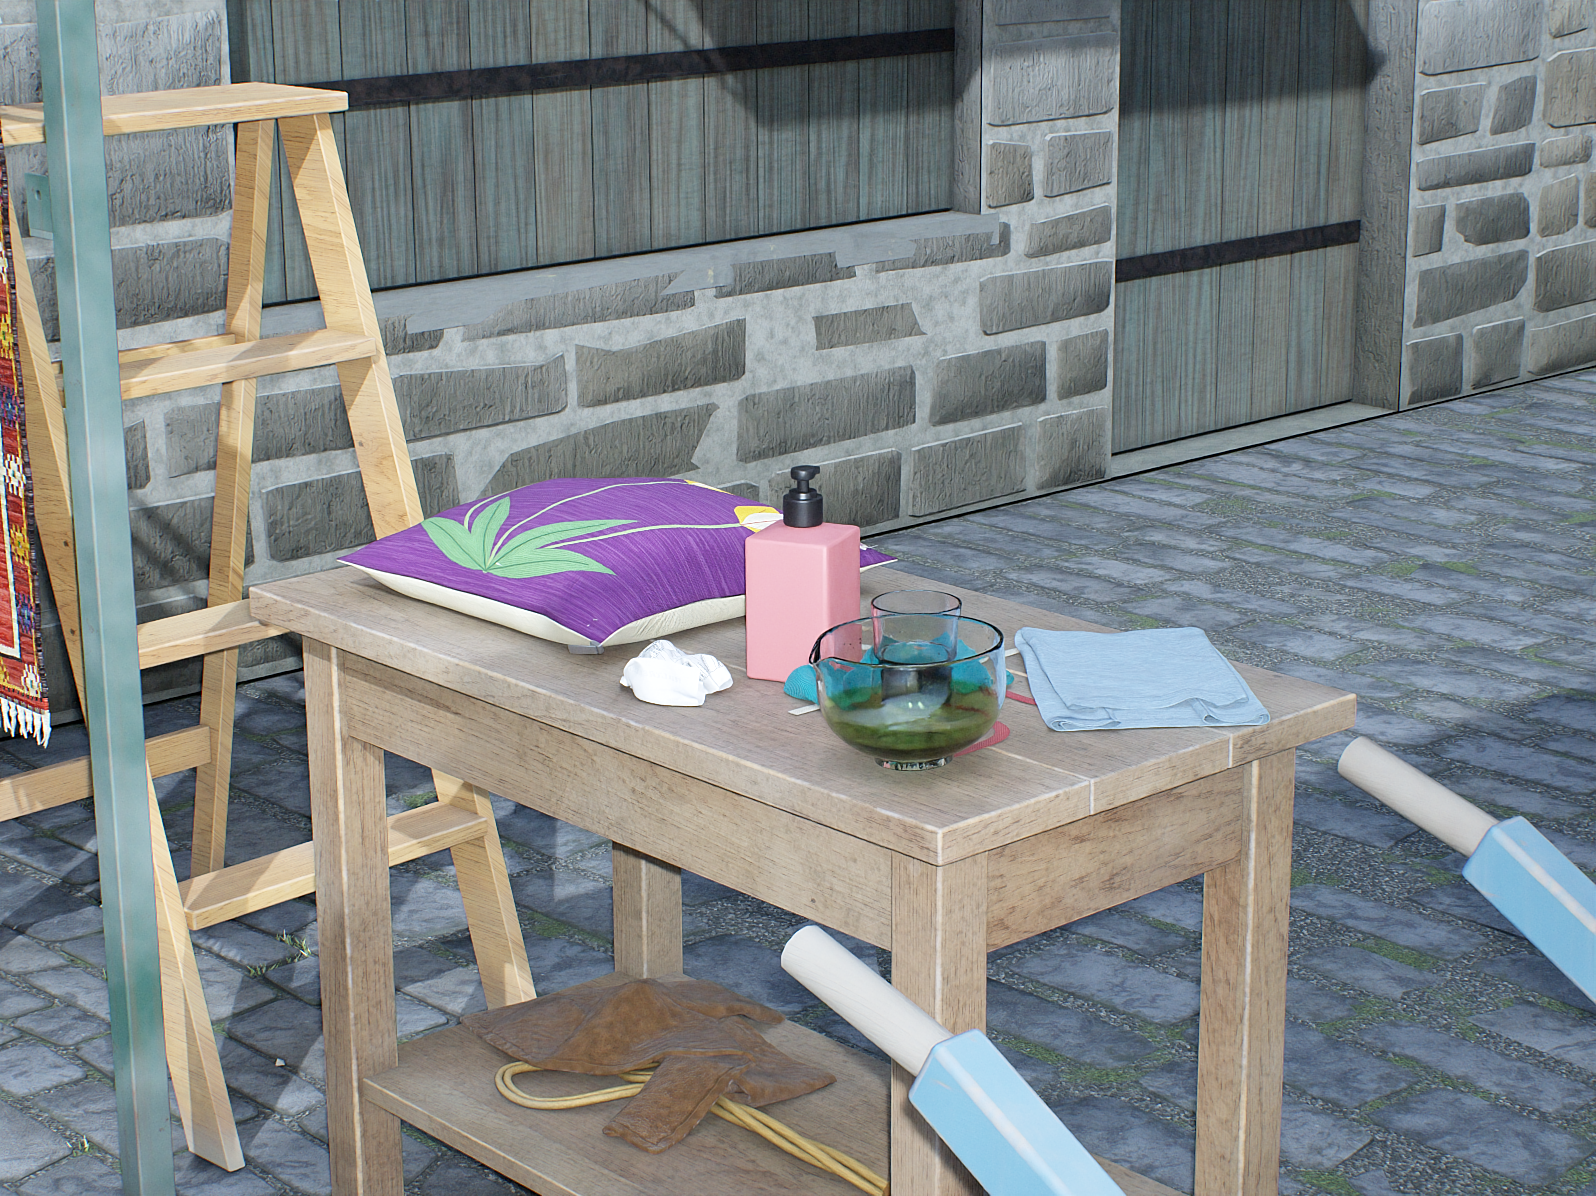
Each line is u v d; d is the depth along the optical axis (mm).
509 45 5219
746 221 5664
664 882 3238
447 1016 3685
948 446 6036
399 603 2852
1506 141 7122
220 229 4818
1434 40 6850
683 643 2715
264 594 2894
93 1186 3233
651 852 2585
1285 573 5665
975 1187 2398
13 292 2920
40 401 3215
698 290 5520
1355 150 6960
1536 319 7349
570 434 5383
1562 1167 3257
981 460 6107
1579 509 6128
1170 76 6478
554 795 2677
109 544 2864
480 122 5210
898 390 5917
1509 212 7179
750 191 5656
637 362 5452
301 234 5011
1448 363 7132
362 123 5048
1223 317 6757
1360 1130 3345
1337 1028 3624
